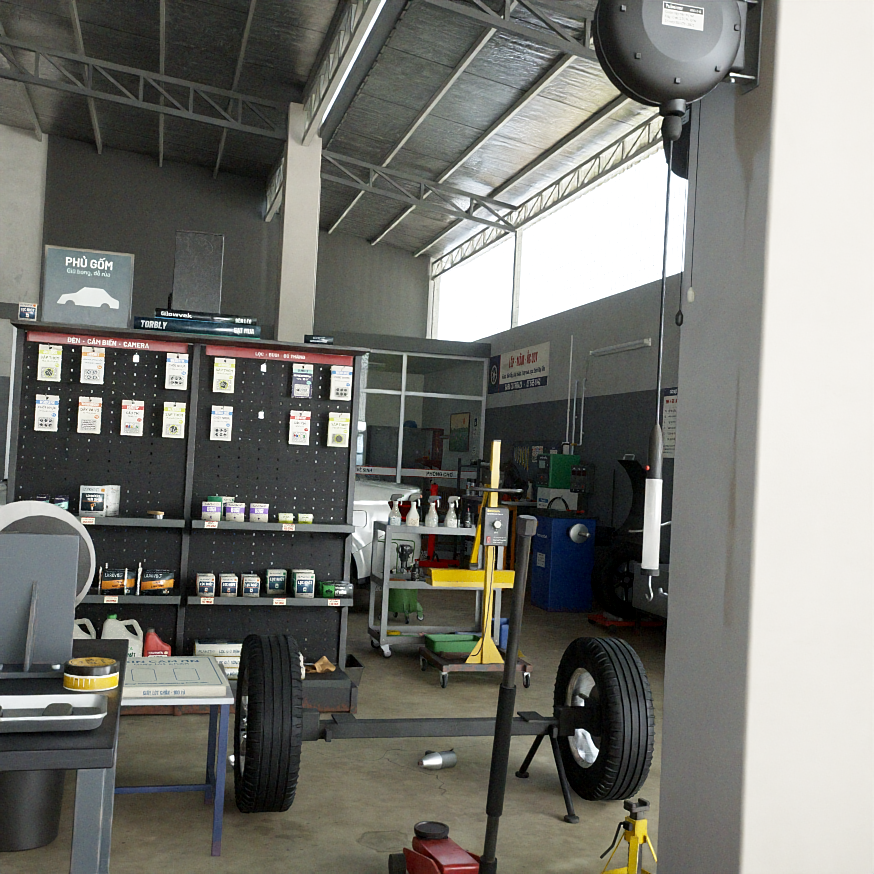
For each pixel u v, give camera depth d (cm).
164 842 347.4
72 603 205.8
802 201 242.1
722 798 244.7
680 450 273.2
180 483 551.8
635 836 317.6
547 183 1238.5
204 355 555.6
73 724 160.0
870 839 244.8
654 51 235.5
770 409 239.4
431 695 581.9
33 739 156.8
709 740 251.6
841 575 243.7
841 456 244.1
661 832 271.9
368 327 1719.1
